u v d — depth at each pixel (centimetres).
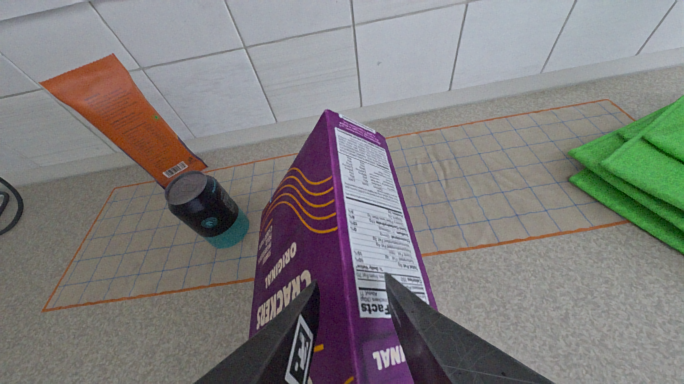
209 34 33.9
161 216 39.8
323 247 14.2
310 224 16.3
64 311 32.6
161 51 34.9
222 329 28.5
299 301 10.4
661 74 42.7
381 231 15.1
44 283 35.6
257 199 39.1
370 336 11.0
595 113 39.5
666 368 21.4
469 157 37.9
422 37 36.8
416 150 40.4
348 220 14.0
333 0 32.3
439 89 43.6
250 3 31.7
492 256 29.0
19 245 40.7
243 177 42.4
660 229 27.1
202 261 34.0
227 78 38.7
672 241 26.3
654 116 34.7
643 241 27.6
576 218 30.1
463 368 5.9
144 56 35.2
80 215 42.8
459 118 43.5
